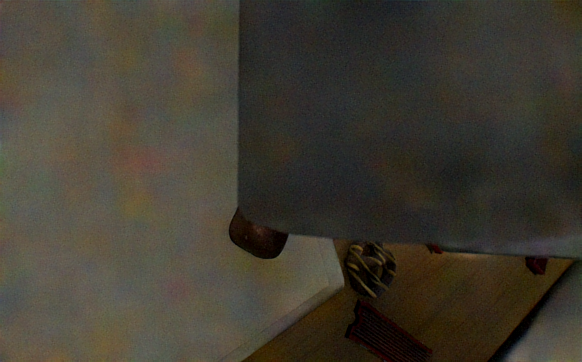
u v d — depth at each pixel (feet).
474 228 0.167
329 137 0.183
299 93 0.209
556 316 1.369
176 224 0.665
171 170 0.666
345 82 0.180
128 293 0.618
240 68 0.290
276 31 0.244
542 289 1.411
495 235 0.179
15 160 0.550
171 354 0.648
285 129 0.218
